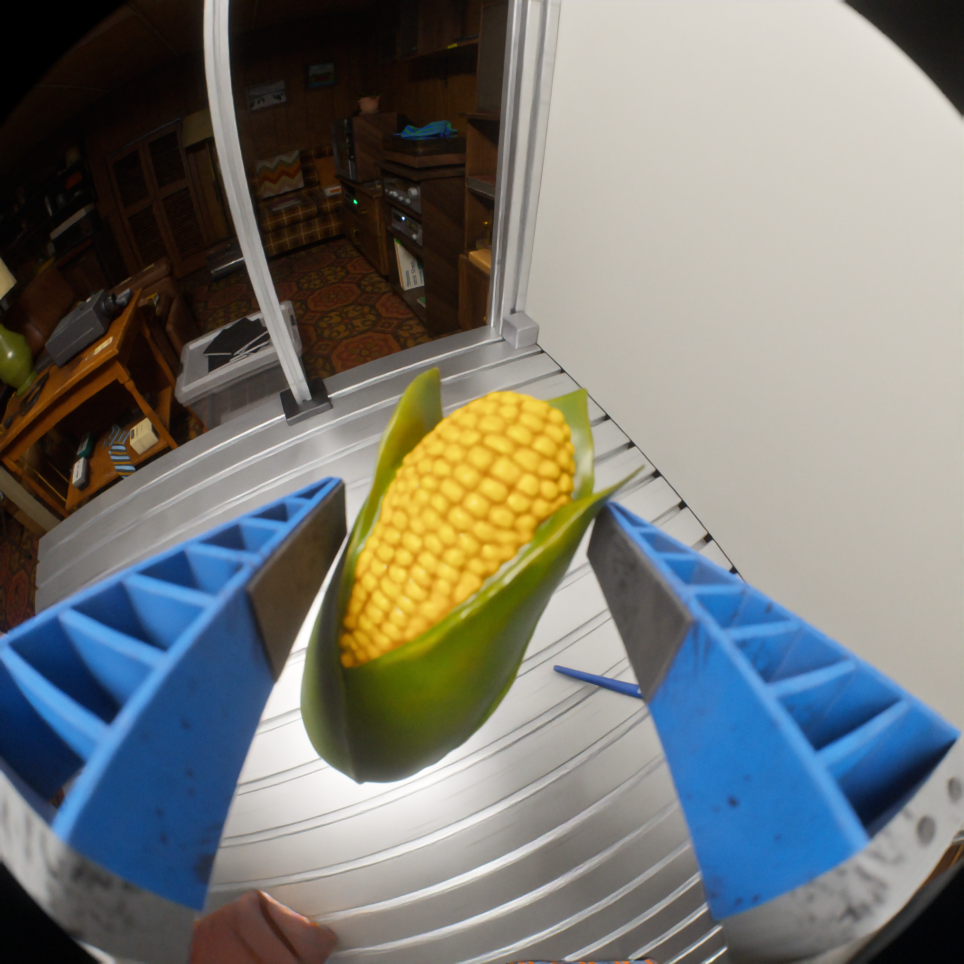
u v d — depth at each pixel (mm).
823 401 209
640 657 64
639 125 212
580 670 306
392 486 86
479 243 1347
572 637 333
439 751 94
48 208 802
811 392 216
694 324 294
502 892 193
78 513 346
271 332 347
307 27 1046
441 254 1414
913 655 155
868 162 76
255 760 240
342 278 2123
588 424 105
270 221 1958
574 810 237
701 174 201
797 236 165
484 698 91
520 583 76
